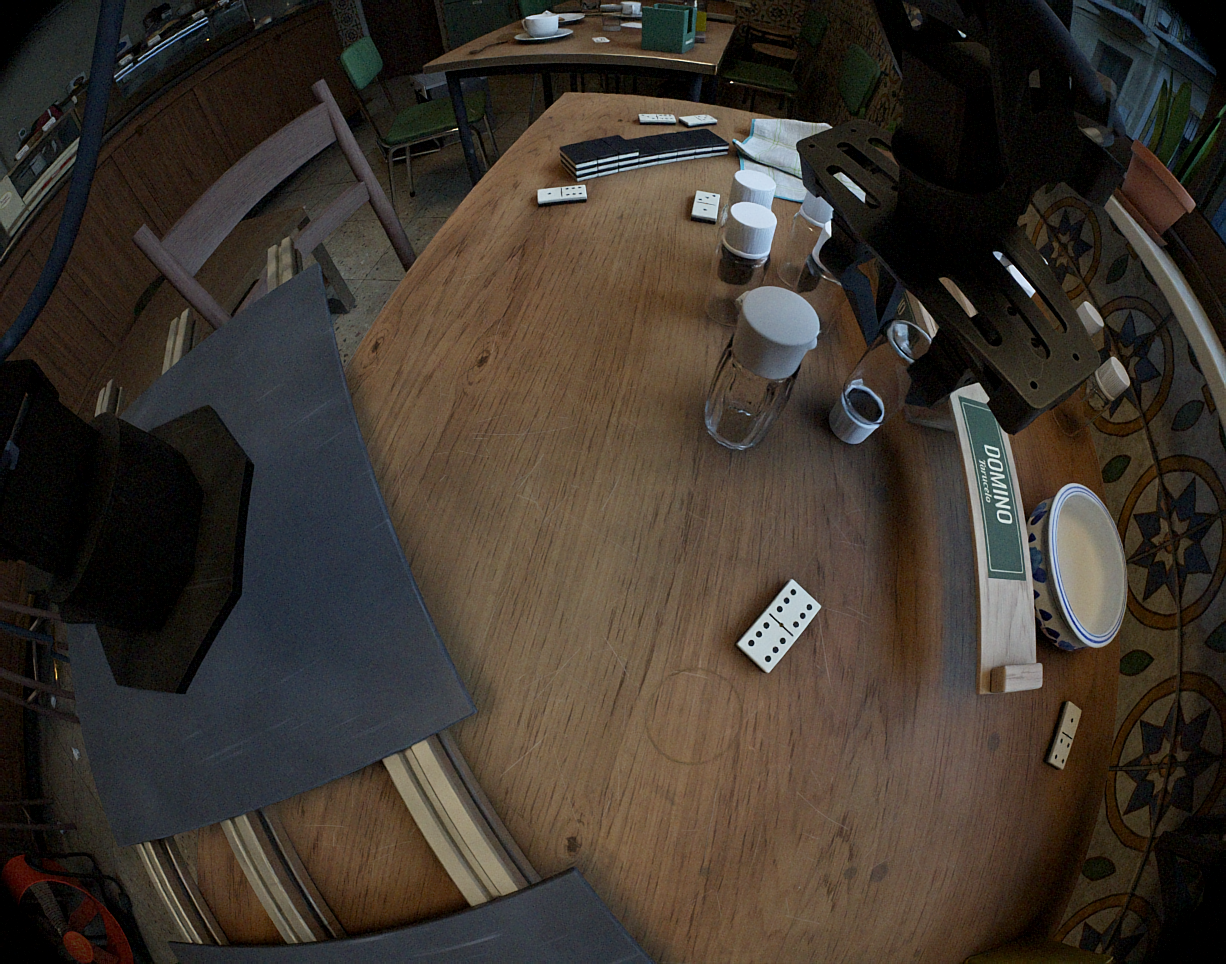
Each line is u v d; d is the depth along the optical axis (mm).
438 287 334
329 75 1775
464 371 296
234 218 393
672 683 212
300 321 279
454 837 157
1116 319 247
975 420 222
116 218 921
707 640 221
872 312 200
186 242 331
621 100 511
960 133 69
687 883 165
